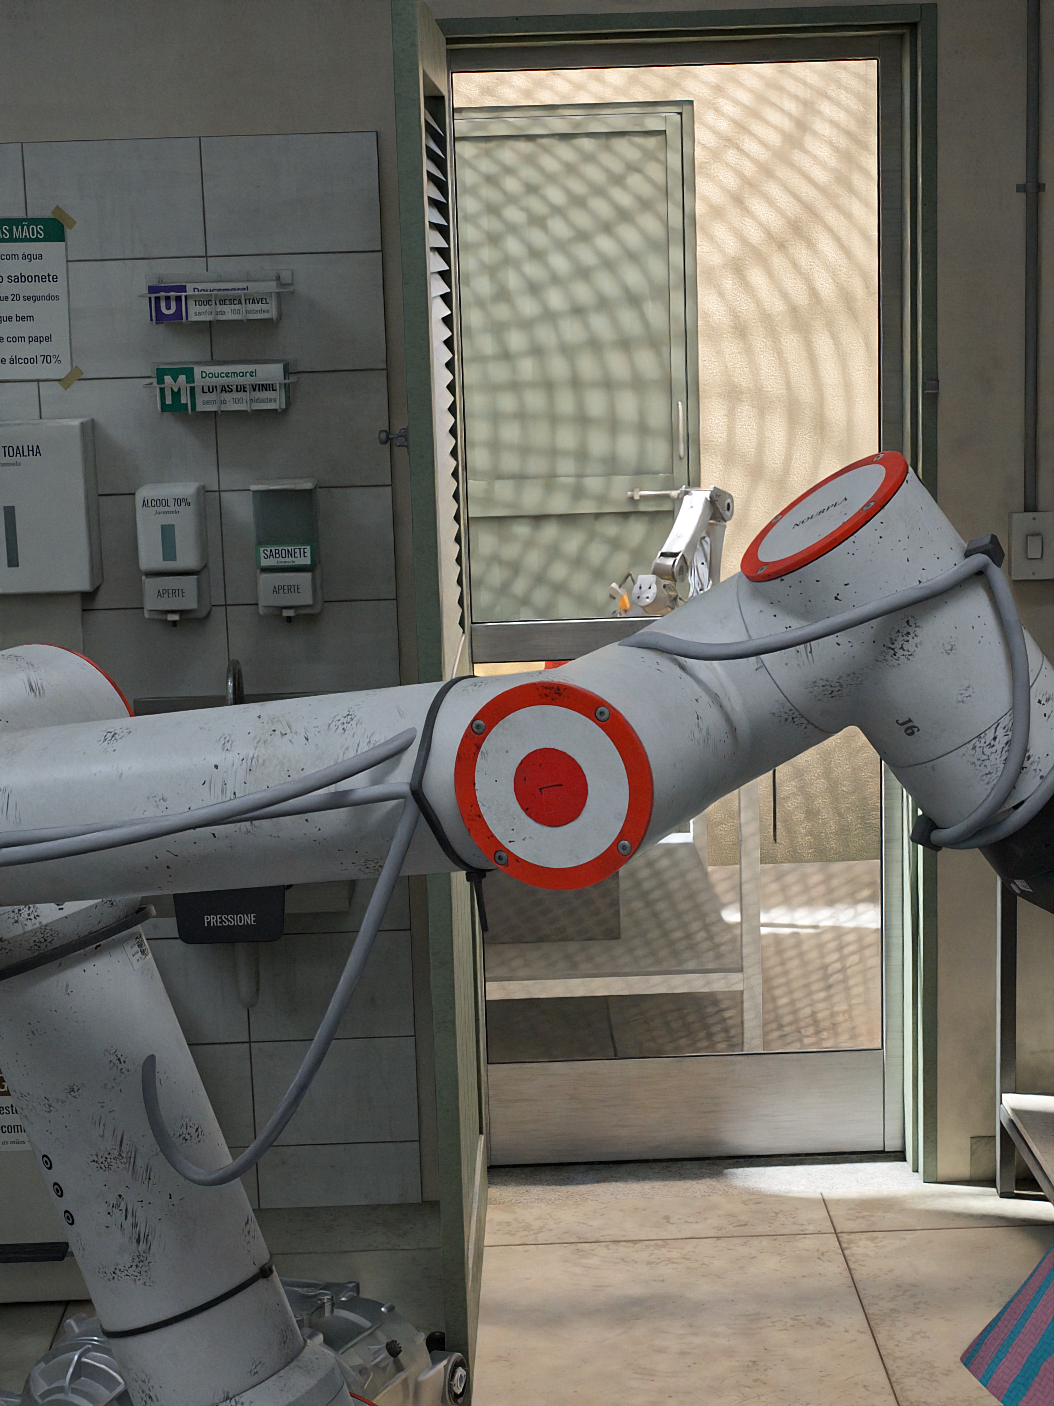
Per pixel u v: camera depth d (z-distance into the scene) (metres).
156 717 1.003
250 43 4.042
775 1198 4.387
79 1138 1.186
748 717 0.975
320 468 4.168
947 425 4.182
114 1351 1.213
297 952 4.327
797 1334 3.838
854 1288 4.000
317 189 4.080
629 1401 3.634
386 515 4.185
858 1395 3.629
